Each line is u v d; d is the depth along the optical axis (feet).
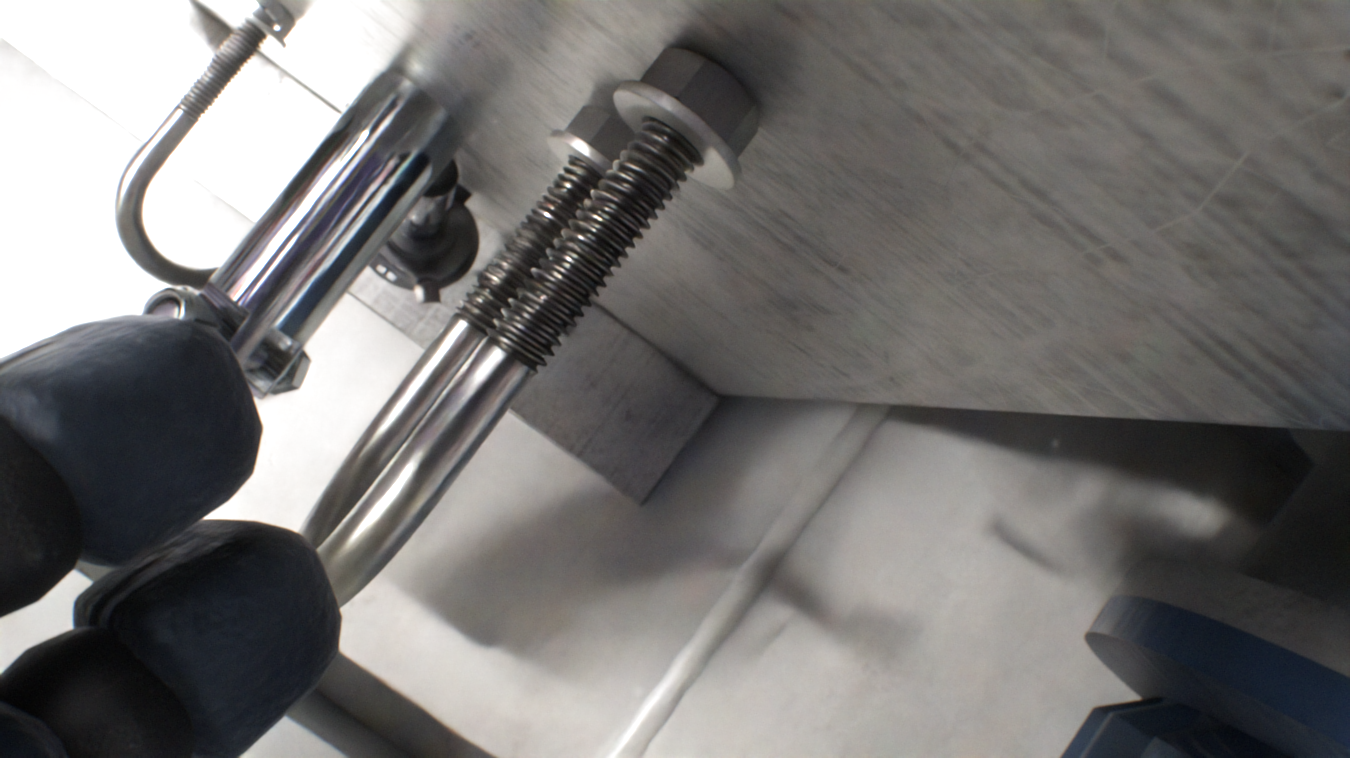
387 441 0.479
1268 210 0.218
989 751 1.471
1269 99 0.188
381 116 0.767
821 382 0.775
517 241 0.491
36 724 0.205
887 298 0.464
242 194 1.308
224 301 0.763
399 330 1.334
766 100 0.349
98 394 0.206
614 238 0.353
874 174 0.345
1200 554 1.516
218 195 1.306
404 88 0.770
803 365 0.761
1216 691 0.777
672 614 1.419
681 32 0.345
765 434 1.439
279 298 0.759
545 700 1.395
